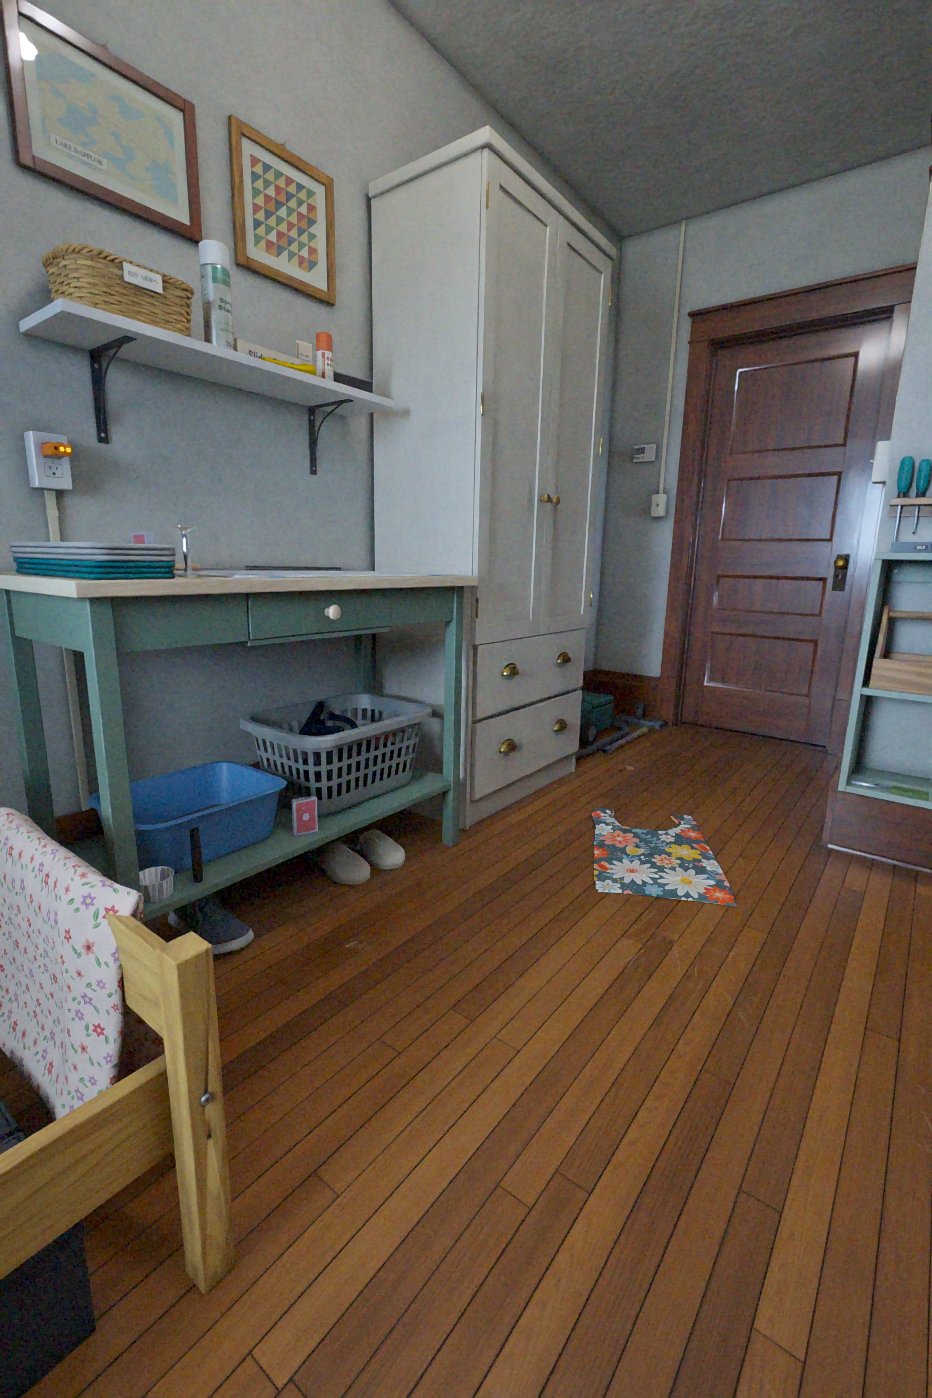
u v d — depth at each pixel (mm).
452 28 2020
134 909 807
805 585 3140
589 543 2492
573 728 2624
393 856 1841
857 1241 853
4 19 1213
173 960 679
